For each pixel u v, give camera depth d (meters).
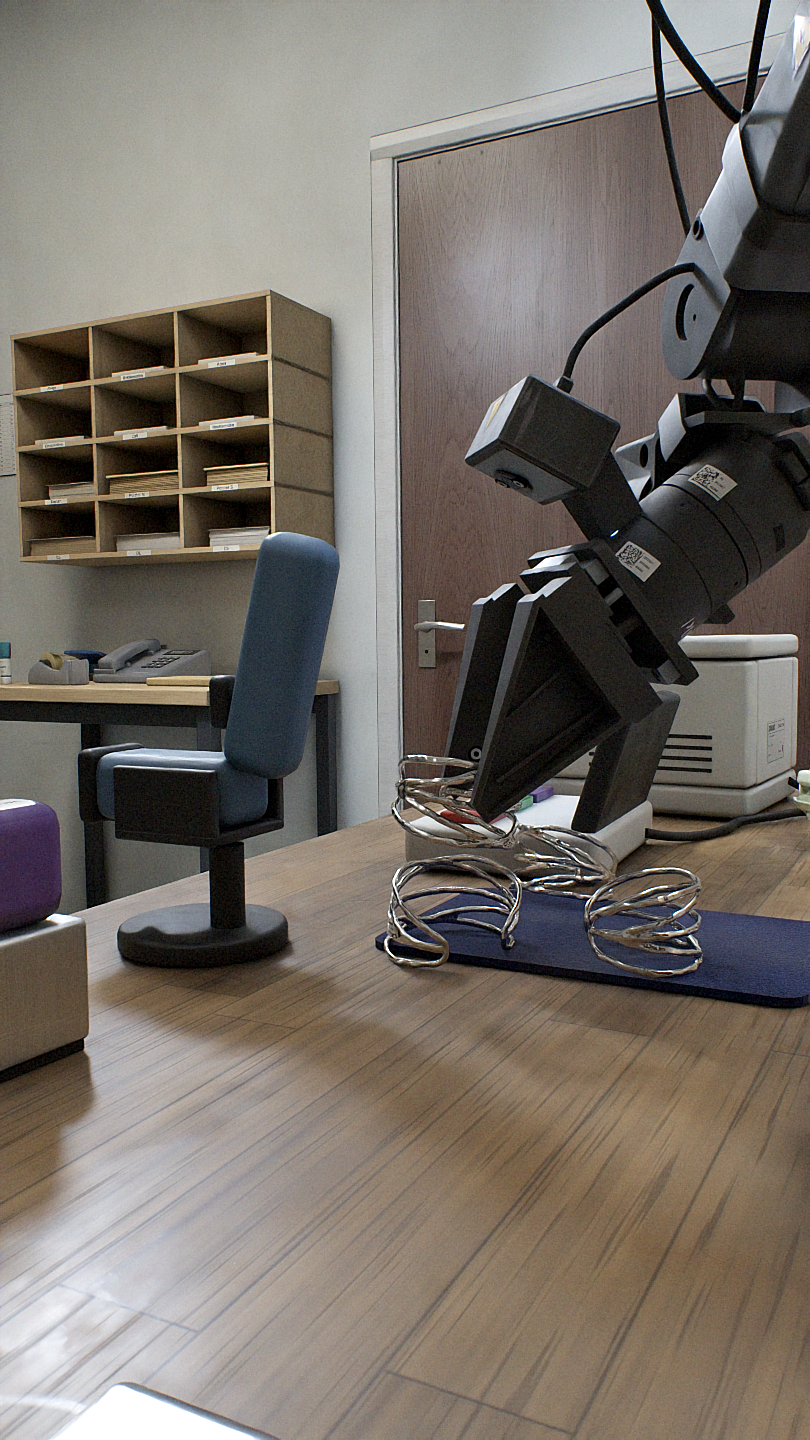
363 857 0.775
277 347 2.358
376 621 2.557
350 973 0.510
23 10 2.889
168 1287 0.267
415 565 2.517
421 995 0.478
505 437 0.469
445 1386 0.231
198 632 2.792
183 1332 0.250
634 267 2.241
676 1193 0.308
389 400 2.499
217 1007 0.465
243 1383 0.233
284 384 2.385
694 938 0.517
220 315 2.473
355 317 2.520
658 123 2.199
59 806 3.055
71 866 3.052
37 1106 0.370
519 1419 0.221
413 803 0.491
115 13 2.757
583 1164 0.325
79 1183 0.318
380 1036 0.430
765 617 2.177
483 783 0.476
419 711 2.541
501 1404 0.225
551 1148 0.335
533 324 2.346
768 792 0.943
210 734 2.181
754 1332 0.248
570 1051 0.413
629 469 0.591
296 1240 0.286
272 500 2.367
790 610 2.155
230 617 2.743
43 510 2.763
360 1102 0.370
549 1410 0.224
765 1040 0.422
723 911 0.616
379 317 2.492
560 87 2.266
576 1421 0.221
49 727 3.049
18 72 2.913
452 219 2.411
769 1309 0.256
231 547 2.422
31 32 2.883
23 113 2.917
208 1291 0.265
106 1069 0.400
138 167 2.763
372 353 2.507
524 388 0.468
